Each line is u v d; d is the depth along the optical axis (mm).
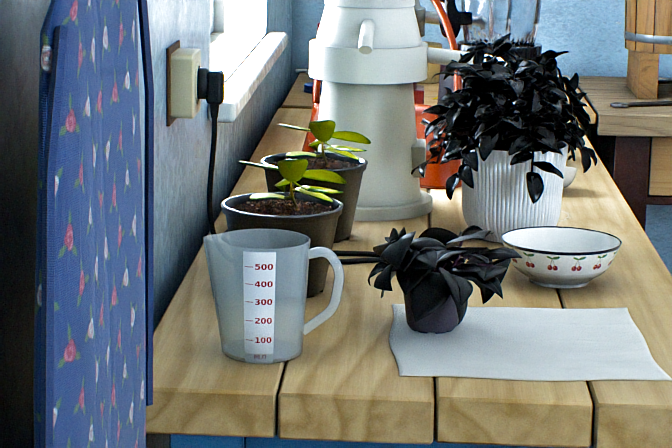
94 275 1161
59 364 1093
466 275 1714
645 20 3526
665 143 3379
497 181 2143
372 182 2306
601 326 1792
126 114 1280
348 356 1670
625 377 1614
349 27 2275
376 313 1830
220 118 2331
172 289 2037
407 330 1761
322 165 2190
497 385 1587
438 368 1631
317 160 2223
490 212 2158
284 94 3764
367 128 2296
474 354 1682
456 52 2331
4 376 1189
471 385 1585
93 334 1155
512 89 2135
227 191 2629
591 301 1897
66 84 1081
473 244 2168
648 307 1876
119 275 1271
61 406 1100
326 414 1552
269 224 1843
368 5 2267
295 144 2895
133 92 1305
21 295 1235
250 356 1639
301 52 3952
